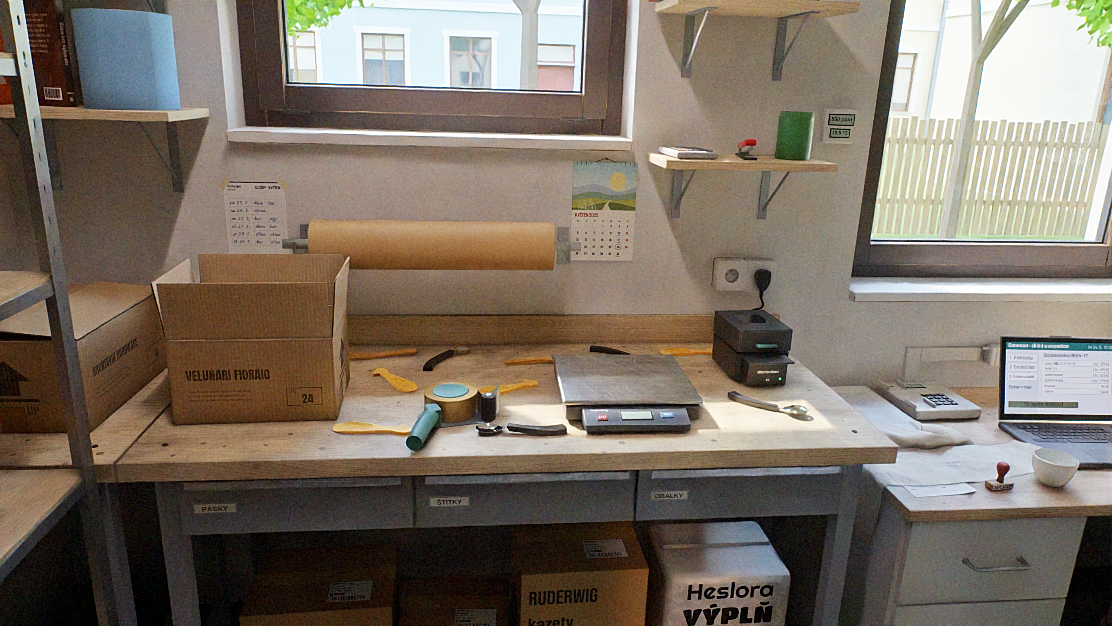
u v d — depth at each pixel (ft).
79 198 6.093
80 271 6.254
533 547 6.050
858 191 6.780
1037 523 5.413
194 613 5.055
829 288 7.015
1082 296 7.212
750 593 5.830
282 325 4.899
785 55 6.210
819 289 7.007
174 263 6.317
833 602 5.551
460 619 5.982
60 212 6.107
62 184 6.049
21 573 6.173
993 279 7.619
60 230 6.146
